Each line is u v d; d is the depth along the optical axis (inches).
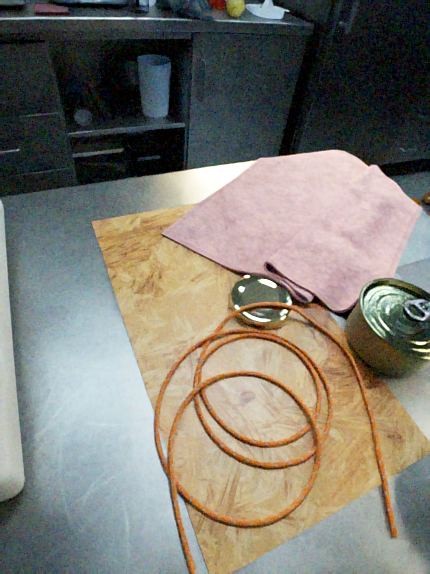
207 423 8.90
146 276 12.27
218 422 8.97
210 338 10.54
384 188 17.92
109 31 42.75
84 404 9.05
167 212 14.90
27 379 9.34
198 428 8.89
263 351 10.67
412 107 73.48
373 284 11.07
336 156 20.22
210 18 45.20
